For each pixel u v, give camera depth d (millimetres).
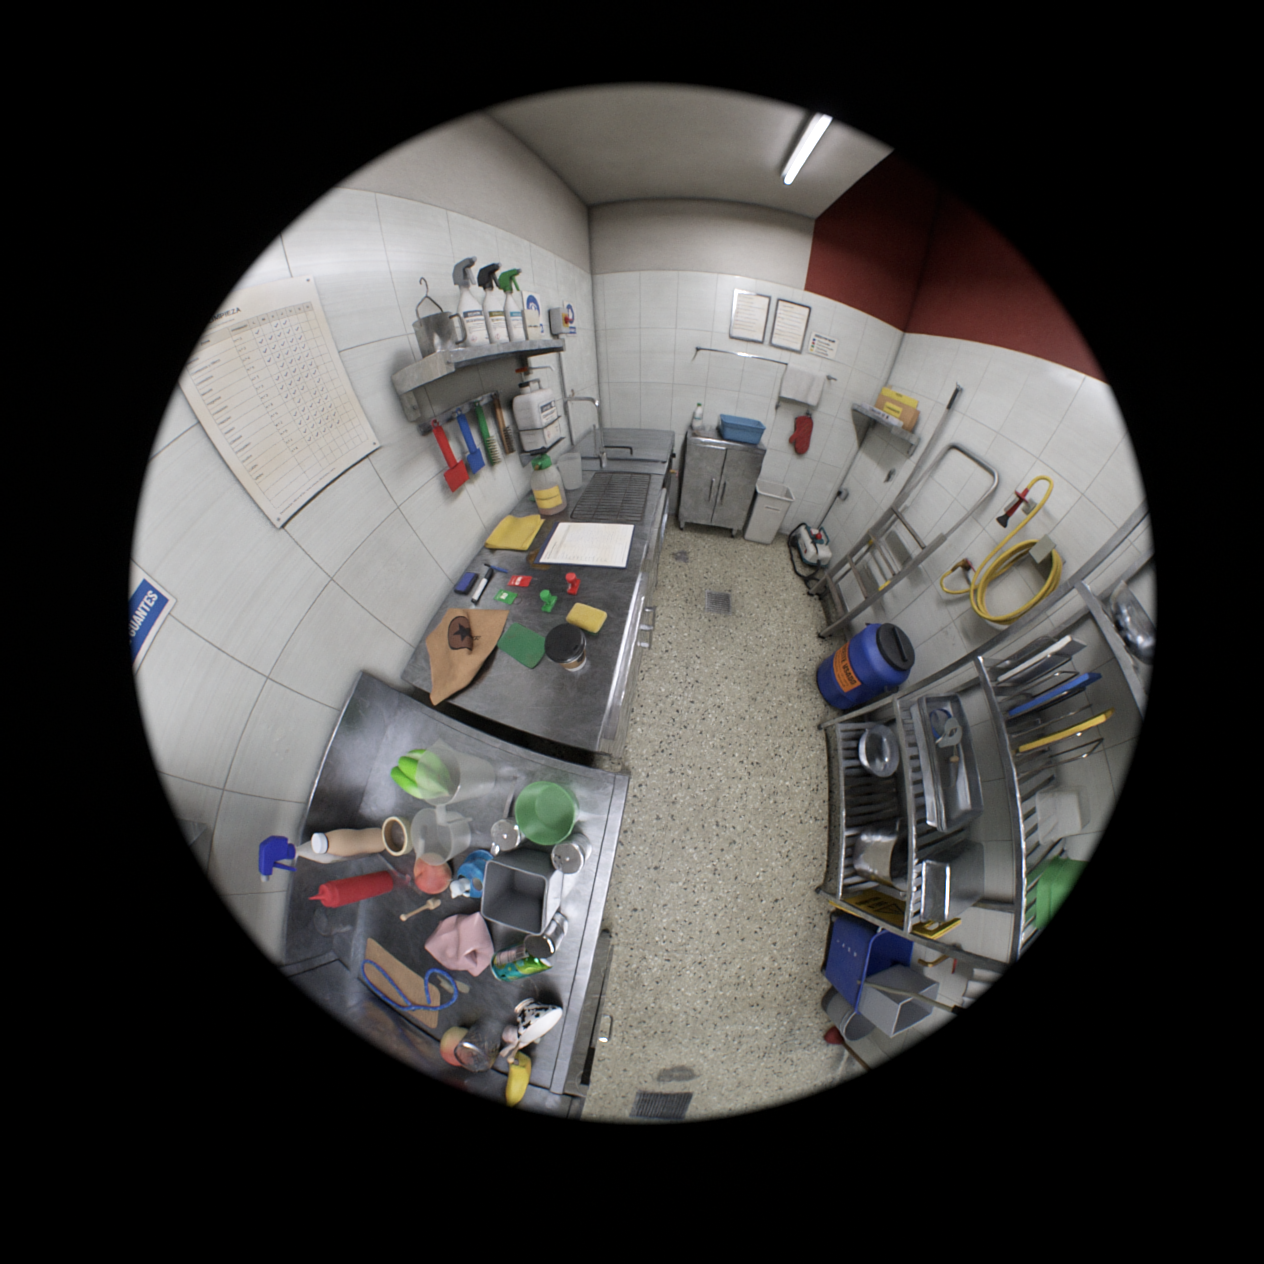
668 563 1997
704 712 1314
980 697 498
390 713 461
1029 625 322
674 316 1073
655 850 890
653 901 731
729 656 1517
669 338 1201
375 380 275
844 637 1574
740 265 721
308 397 153
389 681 483
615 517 909
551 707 505
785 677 1418
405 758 336
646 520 897
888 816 703
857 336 833
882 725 918
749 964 470
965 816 321
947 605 754
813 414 1381
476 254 285
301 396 139
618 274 867
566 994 148
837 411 1296
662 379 1448
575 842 314
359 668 393
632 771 1130
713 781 1090
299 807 164
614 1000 371
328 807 224
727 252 670
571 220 473
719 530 2271
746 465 1589
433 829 327
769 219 428
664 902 726
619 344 1271
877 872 473
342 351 171
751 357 1196
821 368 1103
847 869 600
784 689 1372
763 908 660
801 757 1123
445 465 579
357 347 195
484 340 427
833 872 708
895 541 1151
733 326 1052
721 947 553
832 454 1570
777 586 1864
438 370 316
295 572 230
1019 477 314
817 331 916
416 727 460
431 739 449
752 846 871
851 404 1214
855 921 430
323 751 260
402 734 443
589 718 494
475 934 185
